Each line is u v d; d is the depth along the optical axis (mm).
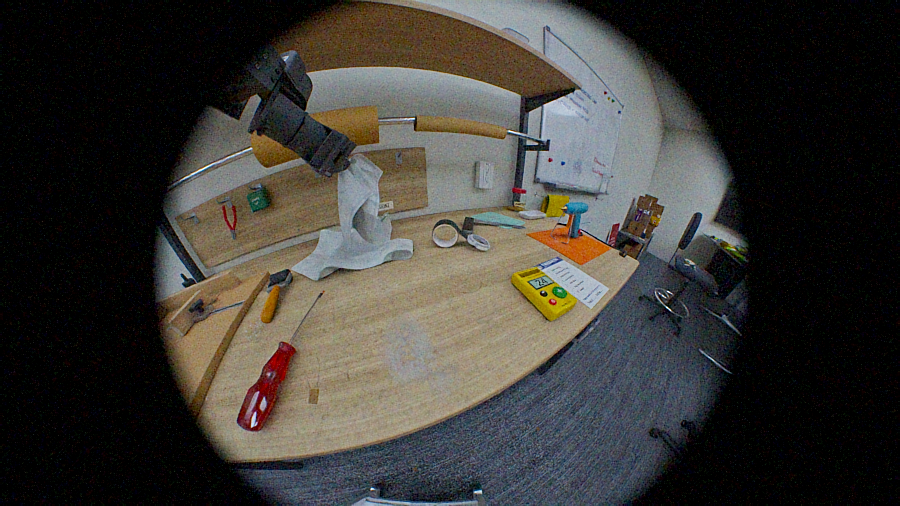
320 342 186
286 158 240
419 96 397
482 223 565
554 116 592
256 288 252
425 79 364
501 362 174
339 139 172
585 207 408
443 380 159
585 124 680
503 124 561
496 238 458
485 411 722
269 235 406
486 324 221
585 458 424
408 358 180
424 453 544
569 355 947
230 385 99
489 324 221
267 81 56
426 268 336
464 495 381
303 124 126
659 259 2133
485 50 222
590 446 464
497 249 403
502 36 168
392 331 211
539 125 614
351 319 224
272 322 200
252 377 120
